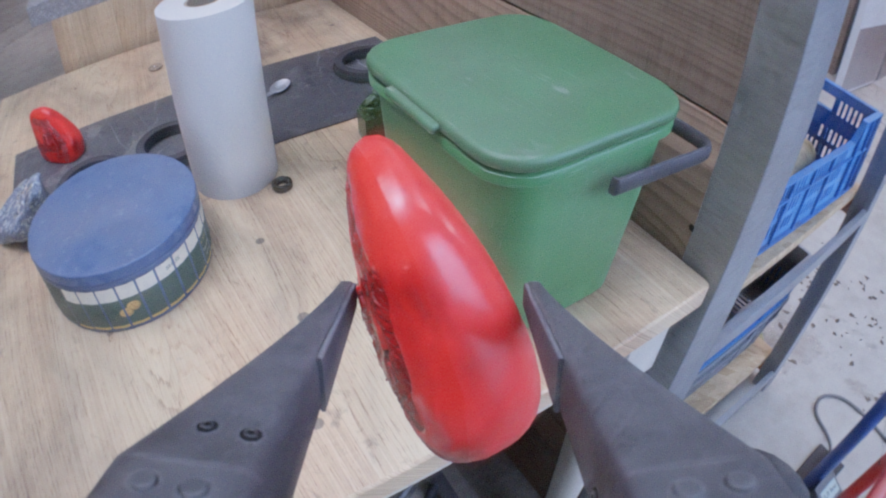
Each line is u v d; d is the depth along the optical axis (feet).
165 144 2.429
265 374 0.347
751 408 4.218
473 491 3.778
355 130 2.515
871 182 2.995
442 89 1.423
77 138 2.311
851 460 3.753
